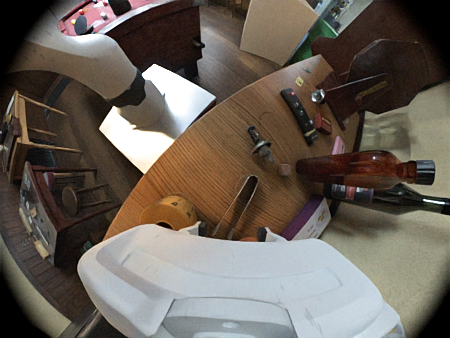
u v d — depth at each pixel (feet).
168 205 0.394
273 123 0.638
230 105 0.580
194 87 0.908
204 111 0.989
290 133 0.668
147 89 0.571
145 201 0.513
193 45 1.674
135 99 0.511
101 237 1.721
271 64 3.730
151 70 0.778
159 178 0.527
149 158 0.872
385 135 0.537
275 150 0.648
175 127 0.906
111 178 2.734
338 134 0.813
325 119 0.669
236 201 0.614
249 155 0.616
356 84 0.395
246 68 3.501
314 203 0.651
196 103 0.928
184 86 0.886
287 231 0.651
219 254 0.193
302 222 0.613
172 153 0.535
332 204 0.832
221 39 3.153
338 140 0.759
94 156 2.476
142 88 0.506
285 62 3.900
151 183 0.518
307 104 0.702
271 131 0.637
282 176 0.666
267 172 0.643
